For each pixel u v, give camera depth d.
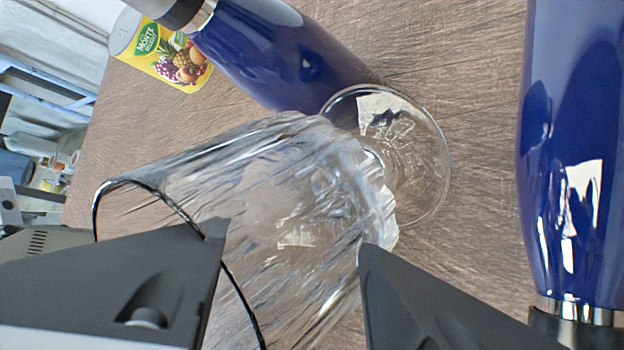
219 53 0.223
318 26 0.251
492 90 0.276
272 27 0.223
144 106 0.624
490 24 0.291
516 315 0.229
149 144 0.577
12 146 2.698
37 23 1.544
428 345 0.072
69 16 0.726
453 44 0.305
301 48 0.236
